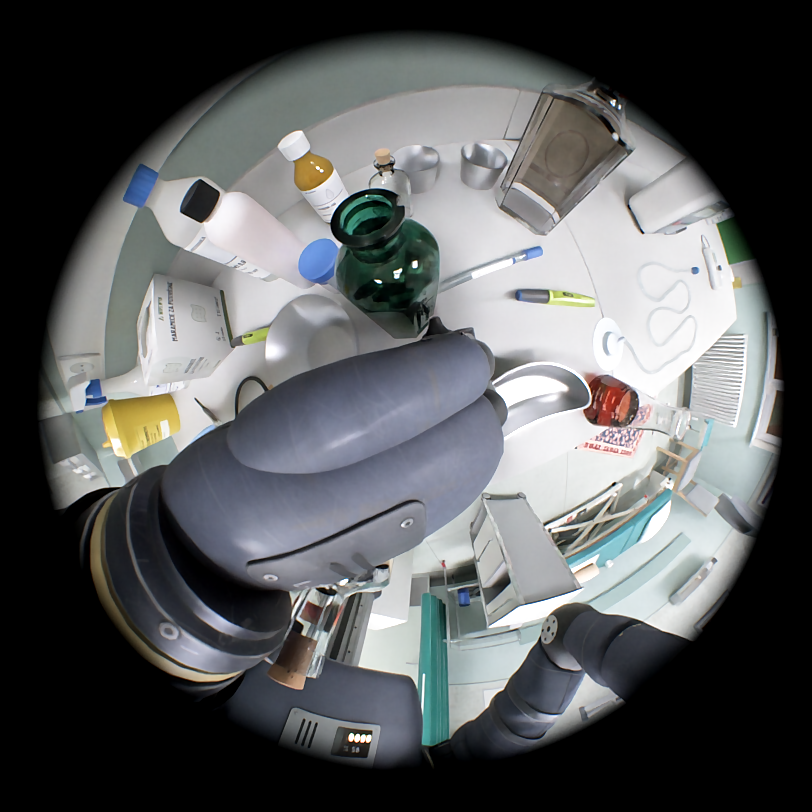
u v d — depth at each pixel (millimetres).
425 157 112
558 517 1288
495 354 192
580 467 1147
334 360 207
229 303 201
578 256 146
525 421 178
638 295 138
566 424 202
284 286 191
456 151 120
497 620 467
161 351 100
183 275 131
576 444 207
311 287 190
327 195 114
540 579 514
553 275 160
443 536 1411
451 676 503
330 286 161
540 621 717
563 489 1208
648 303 136
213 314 177
